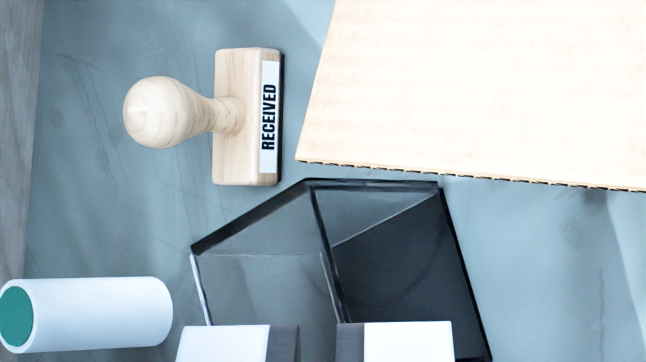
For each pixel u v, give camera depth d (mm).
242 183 834
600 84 516
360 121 573
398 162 557
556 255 737
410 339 107
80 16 948
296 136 838
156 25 906
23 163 974
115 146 925
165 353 896
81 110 945
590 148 512
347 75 582
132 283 884
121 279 884
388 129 564
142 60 913
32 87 974
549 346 738
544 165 521
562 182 516
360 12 587
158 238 901
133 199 915
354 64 582
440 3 565
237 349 106
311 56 833
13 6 960
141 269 909
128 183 918
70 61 952
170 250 895
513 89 536
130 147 917
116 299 870
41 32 974
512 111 534
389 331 108
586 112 517
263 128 832
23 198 976
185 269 887
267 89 833
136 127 796
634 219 712
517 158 528
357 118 574
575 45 526
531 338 744
